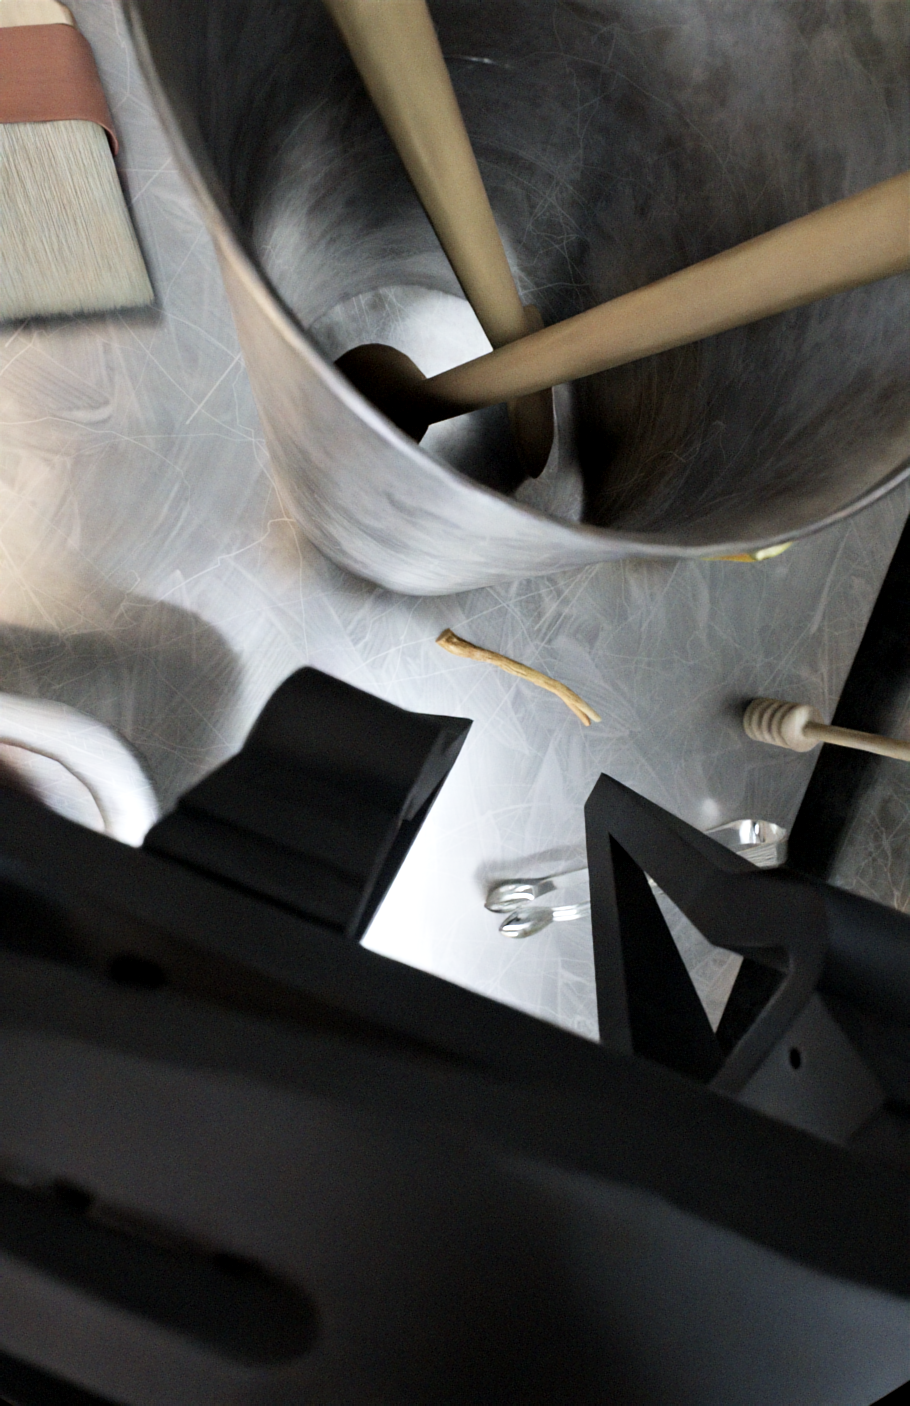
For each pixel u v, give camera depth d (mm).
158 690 198
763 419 113
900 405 81
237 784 55
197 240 186
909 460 73
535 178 148
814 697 264
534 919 215
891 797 252
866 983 60
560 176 145
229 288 77
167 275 185
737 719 256
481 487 65
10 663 187
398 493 80
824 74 97
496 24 114
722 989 271
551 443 209
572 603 231
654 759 248
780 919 68
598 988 101
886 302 93
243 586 201
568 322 109
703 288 90
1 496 181
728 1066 67
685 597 243
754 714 249
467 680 224
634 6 107
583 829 244
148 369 187
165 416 189
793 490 84
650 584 238
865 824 259
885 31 87
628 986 93
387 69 72
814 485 80
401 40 69
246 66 90
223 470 195
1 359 177
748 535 72
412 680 219
